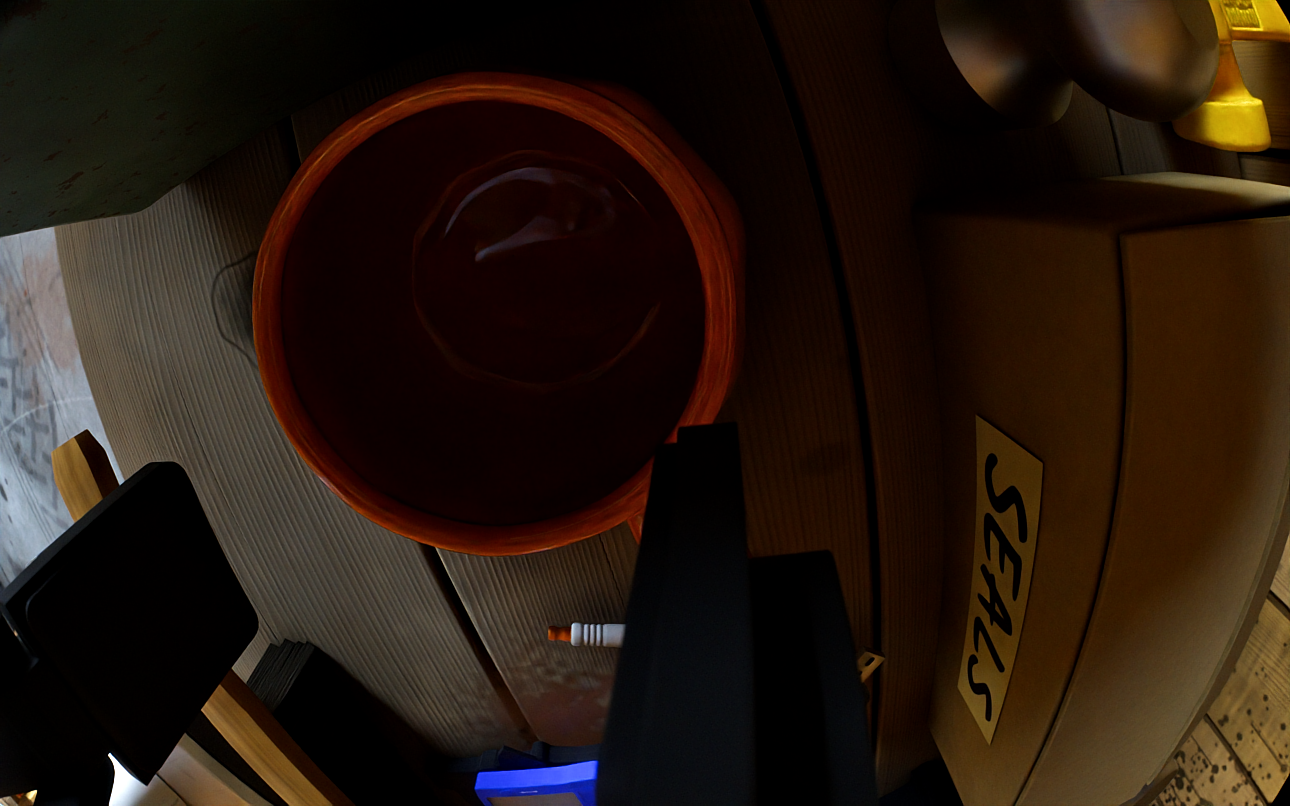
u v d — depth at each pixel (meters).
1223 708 0.179
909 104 0.161
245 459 0.205
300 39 0.099
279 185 0.174
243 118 0.129
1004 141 0.162
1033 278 0.112
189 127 0.113
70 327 1.070
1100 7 0.057
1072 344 0.102
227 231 0.179
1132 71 0.062
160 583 0.059
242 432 0.202
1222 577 0.083
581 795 0.224
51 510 1.264
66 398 1.134
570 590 0.217
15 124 0.051
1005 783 0.142
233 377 0.195
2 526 1.330
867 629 0.222
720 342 0.093
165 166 0.129
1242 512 0.077
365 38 0.115
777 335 0.187
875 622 0.234
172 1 0.056
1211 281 0.066
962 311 0.156
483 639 0.226
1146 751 0.109
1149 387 0.080
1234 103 0.085
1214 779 0.153
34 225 0.097
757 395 0.193
